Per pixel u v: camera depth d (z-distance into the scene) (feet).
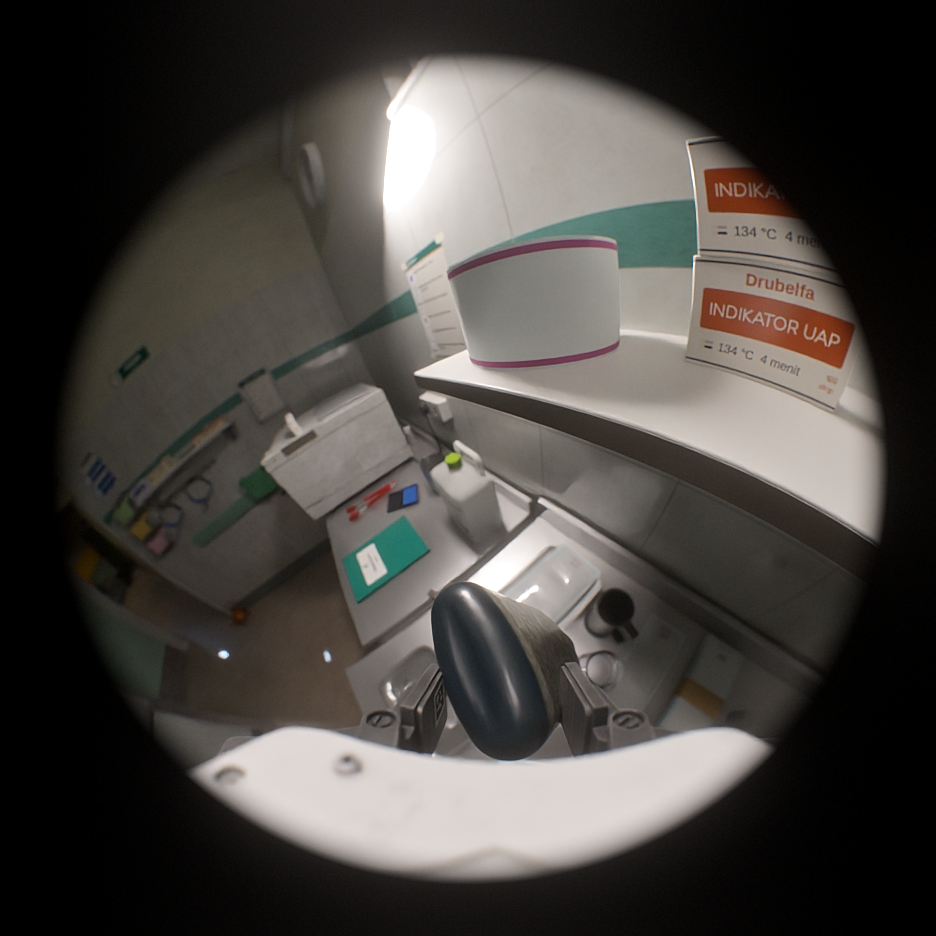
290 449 2.550
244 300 2.818
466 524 2.096
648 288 0.603
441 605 0.326
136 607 5.451
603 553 1.670
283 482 2.635
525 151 0.475
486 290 0.494
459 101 0.349
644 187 0.348
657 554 1.281
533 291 0.450
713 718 0.521
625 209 0.453
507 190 0.678
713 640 0.876
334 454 2.960
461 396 0.709
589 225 0.590
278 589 5.558
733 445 0.219
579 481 1.609
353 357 4.766
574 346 0.524
